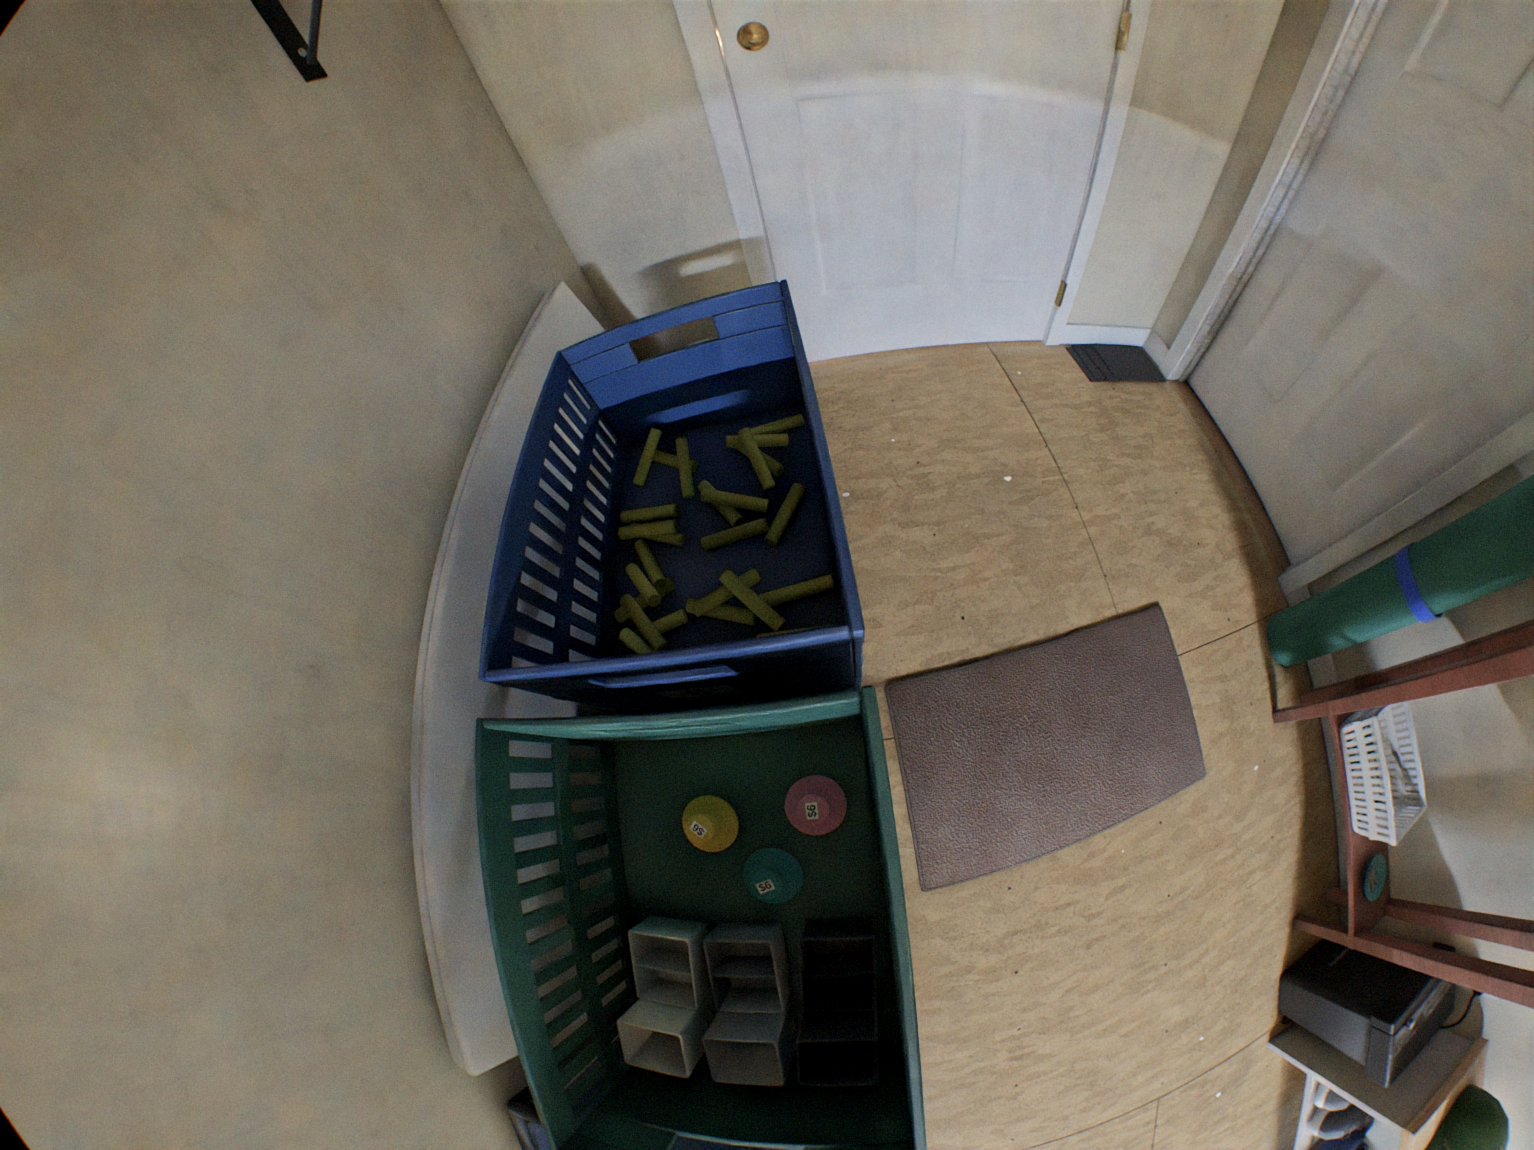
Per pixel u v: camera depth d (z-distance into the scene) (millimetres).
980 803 694
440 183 313
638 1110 153
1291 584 641
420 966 191
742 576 462
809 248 856
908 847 690
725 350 469
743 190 682
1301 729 527
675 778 404
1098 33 249
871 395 1138
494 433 456
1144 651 733
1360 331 284
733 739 413
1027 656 791
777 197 718
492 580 293
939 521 951
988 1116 351
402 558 341
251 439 150
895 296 1007
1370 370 294
